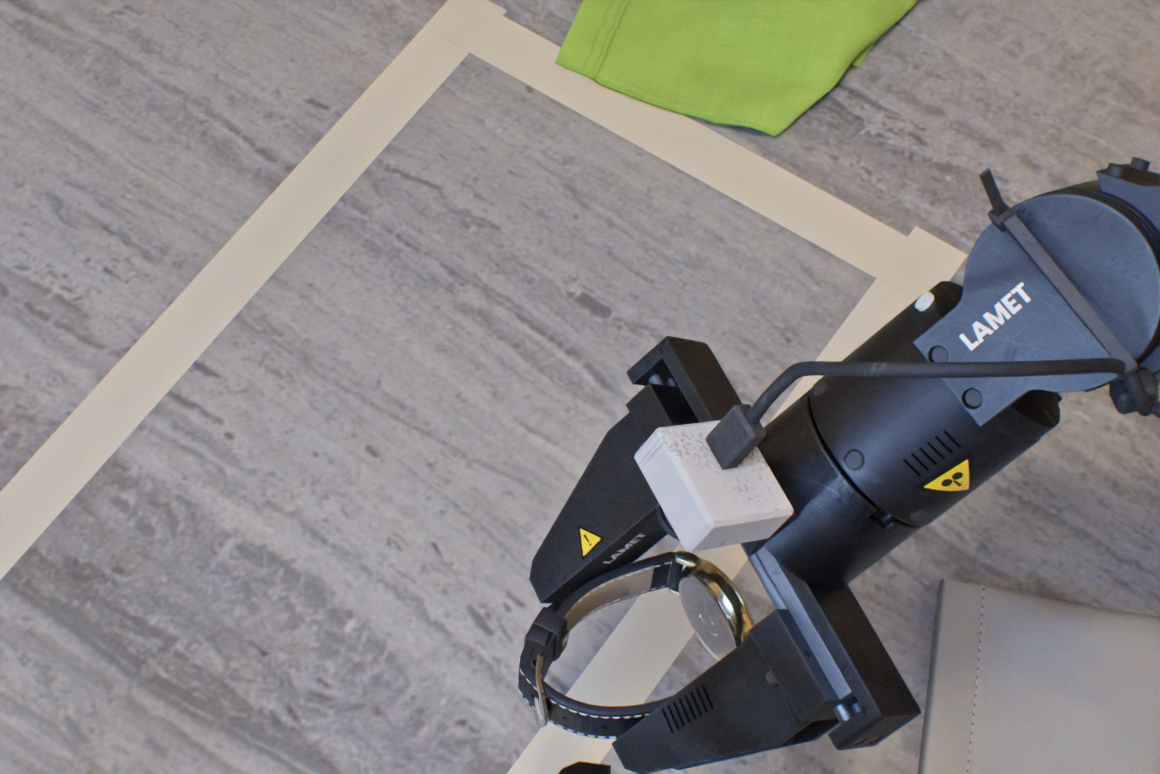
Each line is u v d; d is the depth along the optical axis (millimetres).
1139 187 573
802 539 628
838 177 1003
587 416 935
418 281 971
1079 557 901
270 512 909
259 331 956
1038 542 905
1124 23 1053
